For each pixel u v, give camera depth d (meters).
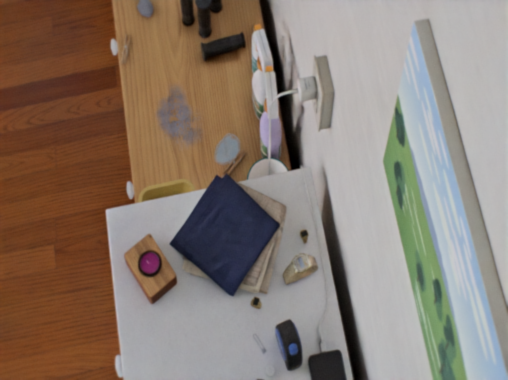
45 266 2.685
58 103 2.895
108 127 2.861
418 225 1.122
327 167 1.869
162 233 1.845
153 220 1.856
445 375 1.088
